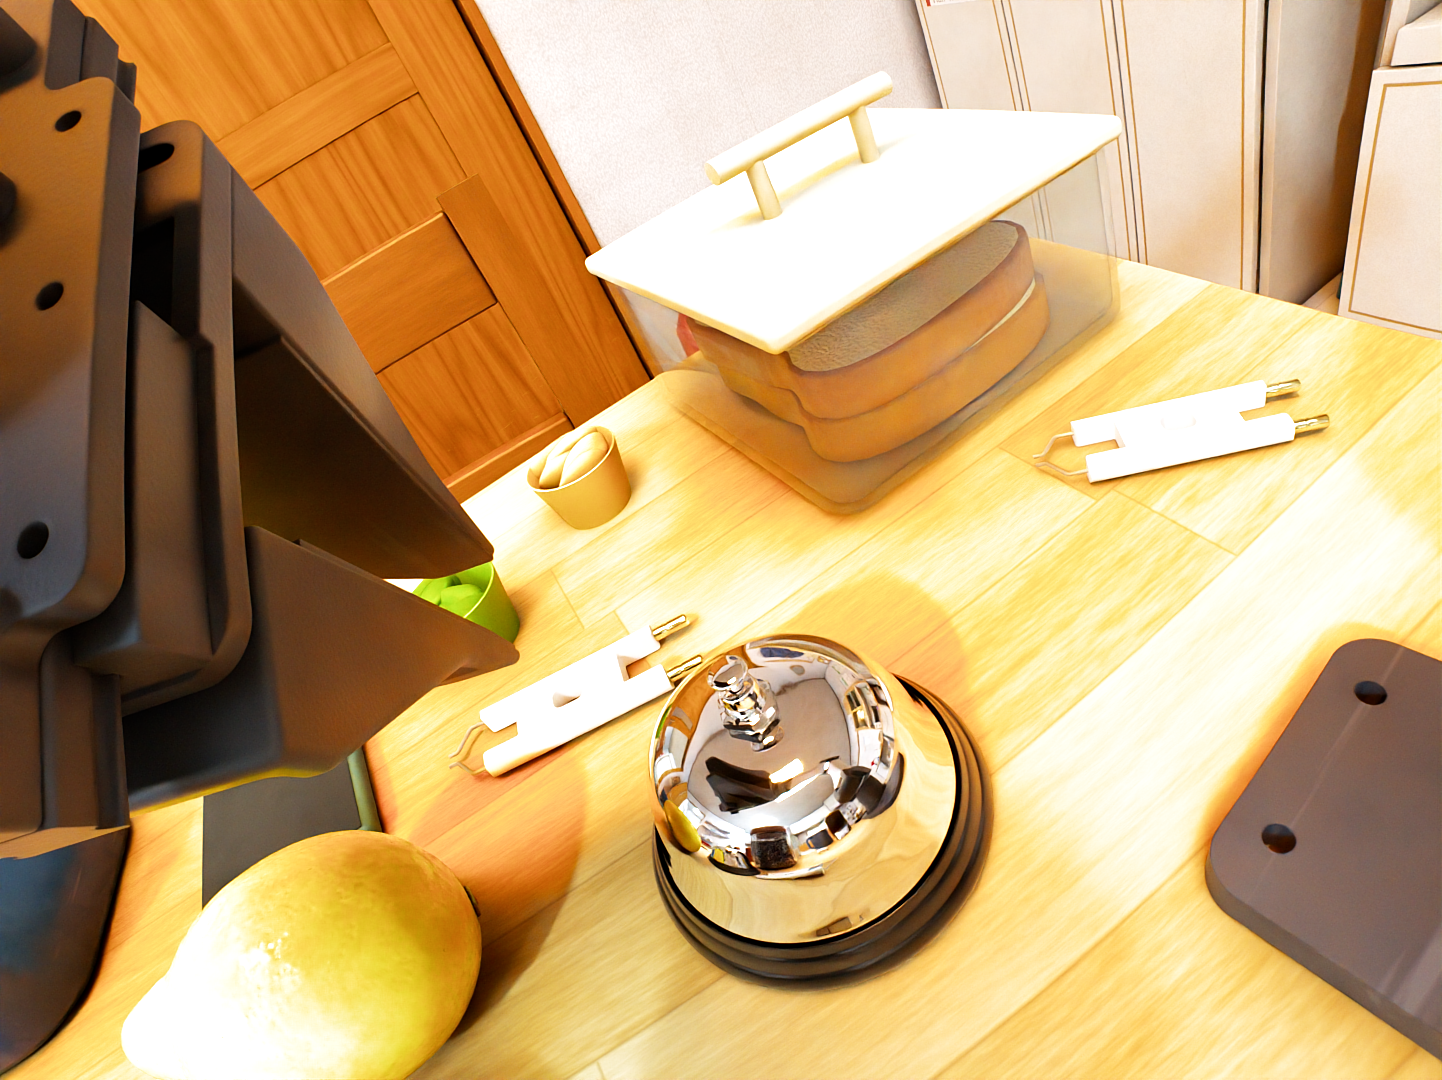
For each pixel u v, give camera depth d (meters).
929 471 0.256
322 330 0.088
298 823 0.234
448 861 0.213
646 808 0.202
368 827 0.224
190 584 0.051
